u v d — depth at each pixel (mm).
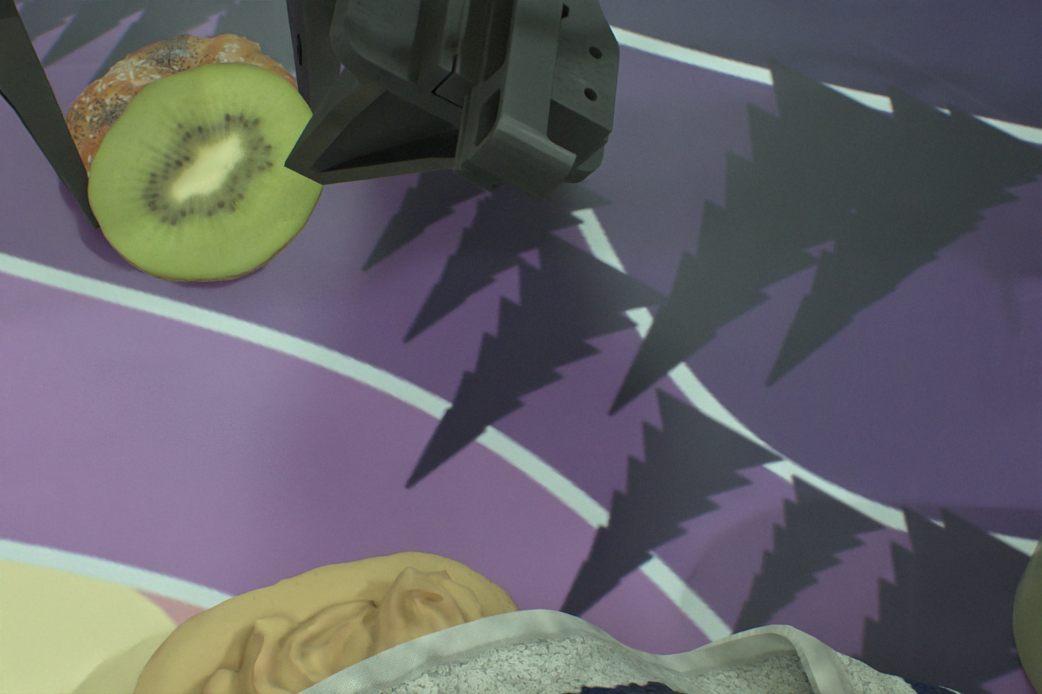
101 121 834
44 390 798
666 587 766
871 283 844
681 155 874
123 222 567
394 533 772
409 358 814
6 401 795
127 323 816
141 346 811
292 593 722
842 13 922
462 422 799
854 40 913
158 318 818
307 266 835
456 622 694
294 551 766
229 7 906
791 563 774
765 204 863
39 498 773
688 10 918
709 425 804
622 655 690
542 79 447
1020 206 869
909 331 832
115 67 864
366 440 793
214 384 803
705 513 783
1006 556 780
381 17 461
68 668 737
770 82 898
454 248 843
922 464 799
